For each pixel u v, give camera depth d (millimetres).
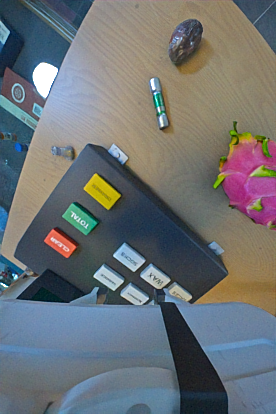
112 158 173
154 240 181
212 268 195
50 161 204
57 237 168
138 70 140
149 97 150
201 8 108
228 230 209
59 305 77
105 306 82
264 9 573
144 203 167
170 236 180
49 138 188
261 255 220
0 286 1266
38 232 174
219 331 63
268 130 145
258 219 125
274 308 275
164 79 140
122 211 169
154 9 114
